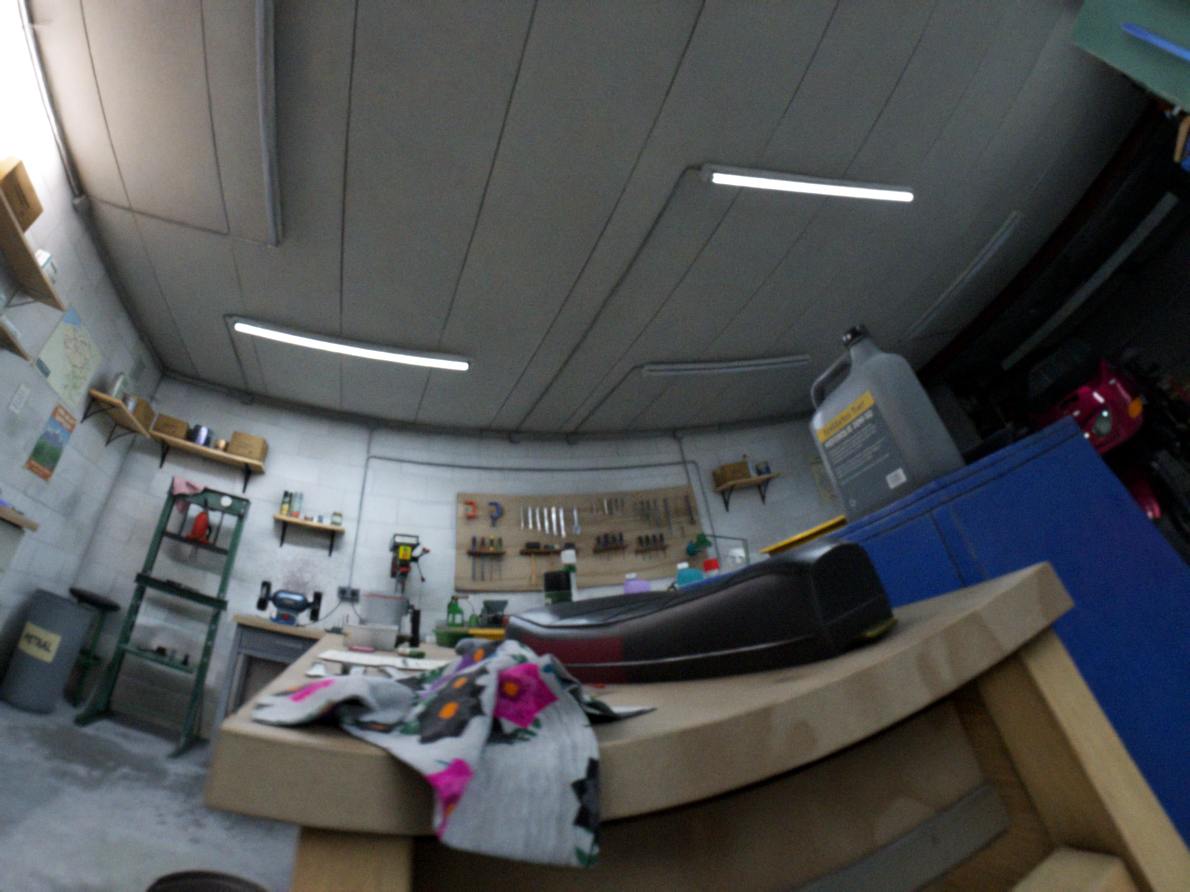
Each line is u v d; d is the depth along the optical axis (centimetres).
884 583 27.9
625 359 266.8
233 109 183.3
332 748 10.9
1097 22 73.4
